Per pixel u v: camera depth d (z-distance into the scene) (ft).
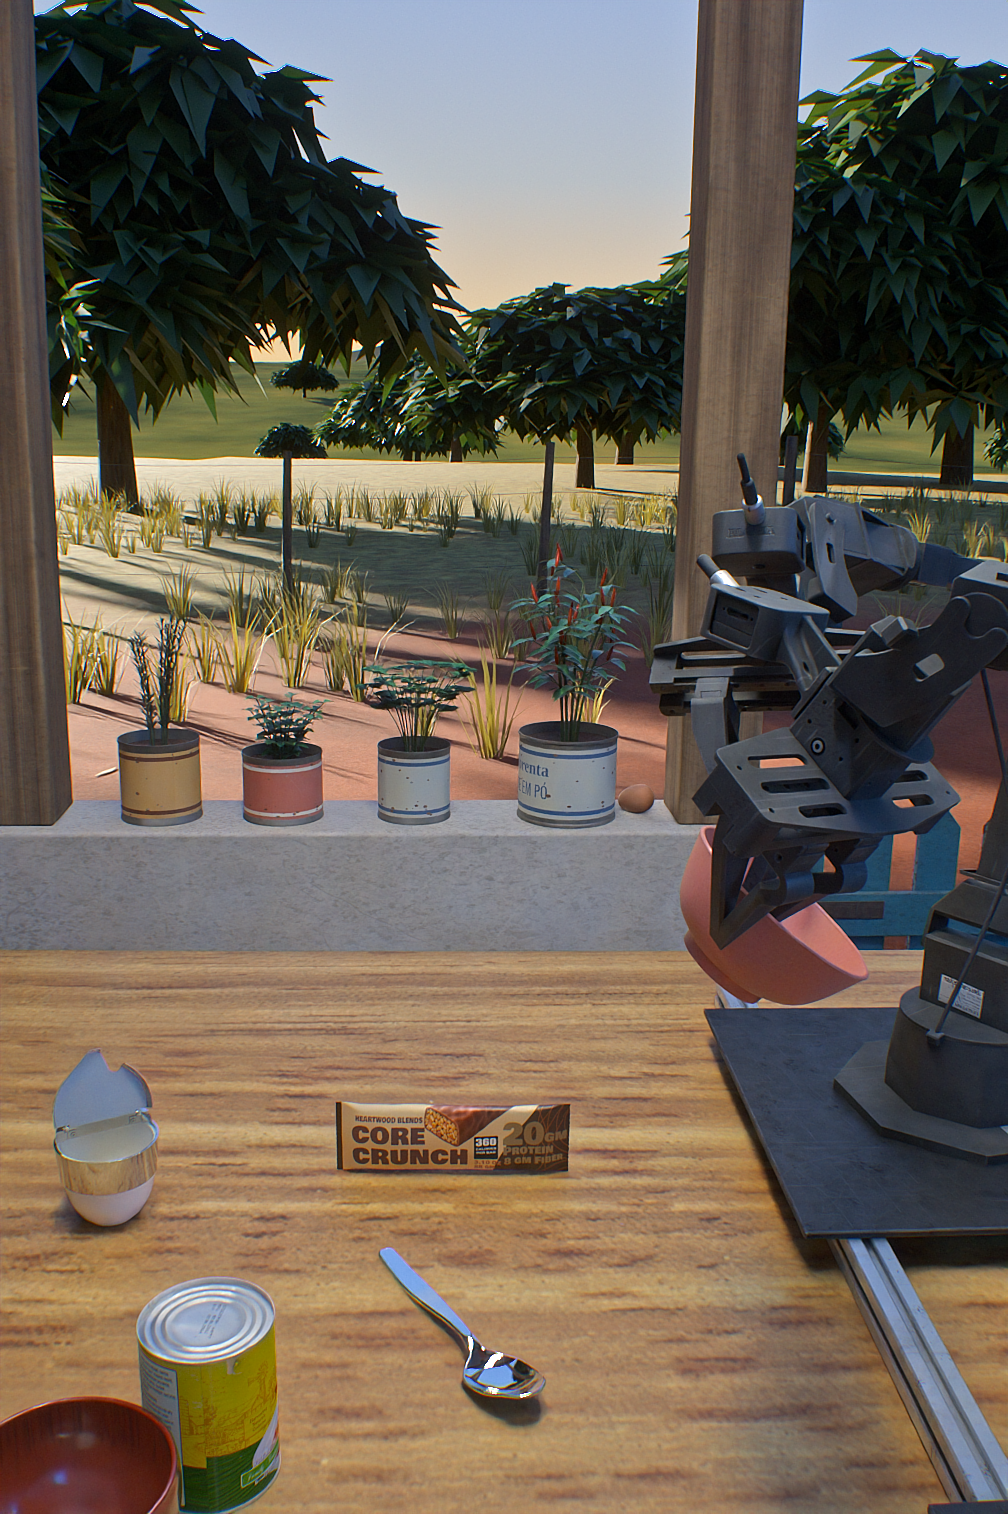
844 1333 2.842
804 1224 3.044
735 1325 2.866
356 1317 2.872
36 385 5.834
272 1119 3.712
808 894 1.966
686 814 6.374
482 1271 3.045
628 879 6.328
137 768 6.148
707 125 5.695
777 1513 2.344
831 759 1.926
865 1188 3.196
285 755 6.309
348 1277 3.012
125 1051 4.101
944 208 83.135
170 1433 2.206
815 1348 2.793
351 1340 2.797
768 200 5.724
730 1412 2.600
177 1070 3.986
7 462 5.762
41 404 5.918
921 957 4.980
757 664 2.584
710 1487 2.405
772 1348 2.792
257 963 4.814
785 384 84.383
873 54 87.659
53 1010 4.379
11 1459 2.236
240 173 61.623
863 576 2.858
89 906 6.171
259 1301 2.413
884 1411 2.604
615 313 83.966
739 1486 2.408
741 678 2.535
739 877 2.082
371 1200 3.324
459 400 82.444
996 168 79.050
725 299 5.813
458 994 4.582
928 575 2.935
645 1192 3.383
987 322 81.948
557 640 6.130
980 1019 3.505
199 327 58.683
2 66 5.377
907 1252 3.136
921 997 3.653
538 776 6.295
